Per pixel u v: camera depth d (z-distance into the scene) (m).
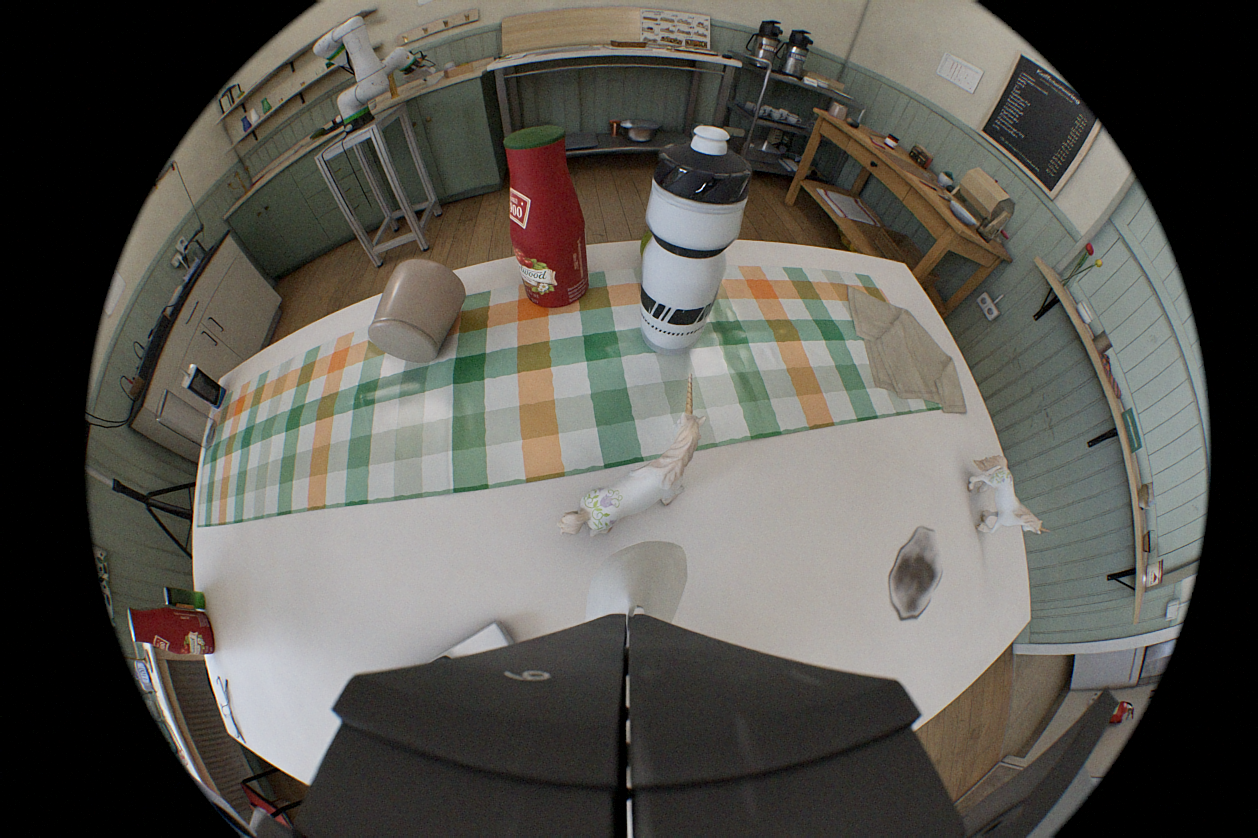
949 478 0.349
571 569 0.288
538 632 0.267
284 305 1.261
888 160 0.852
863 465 0.343
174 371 0.394
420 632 0.252
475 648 0.242
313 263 1.391
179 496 0.538
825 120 1.074
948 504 0.336
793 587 0.295
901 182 0.881
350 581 0.257
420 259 0.275
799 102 1.398
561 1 0.587
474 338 0.358
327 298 1.274
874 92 0.959
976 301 1.095
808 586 0.296
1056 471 0.780
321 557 0.259
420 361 0.336
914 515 0.328
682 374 0.359
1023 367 0.912
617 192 1.621
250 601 0.214
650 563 0.148
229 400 0.300
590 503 0.237
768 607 0.288
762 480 0.328
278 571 0.240
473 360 0.347
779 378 0.369
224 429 0.282
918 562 0.309
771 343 0.382
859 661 0.271
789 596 0.292
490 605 0.270
